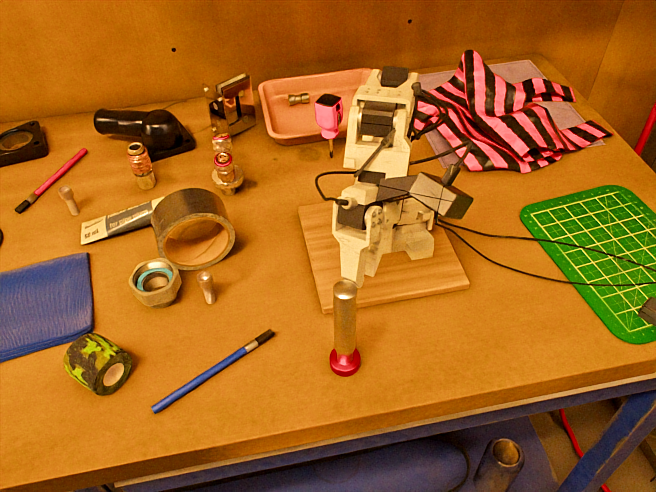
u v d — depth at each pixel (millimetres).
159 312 671
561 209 768
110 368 603
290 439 579
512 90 909
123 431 570
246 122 910
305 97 950
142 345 640
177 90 981
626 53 1110
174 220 648
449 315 656
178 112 962
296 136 859
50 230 773
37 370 622
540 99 953
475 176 824
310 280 698
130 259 732
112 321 664
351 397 588
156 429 570
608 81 1151
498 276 694
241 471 684
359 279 550
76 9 853
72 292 686
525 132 821
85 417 582
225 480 1213
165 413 582
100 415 583
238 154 877
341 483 1216
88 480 557
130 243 752
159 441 561
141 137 879
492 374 602
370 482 1216
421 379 600
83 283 696
